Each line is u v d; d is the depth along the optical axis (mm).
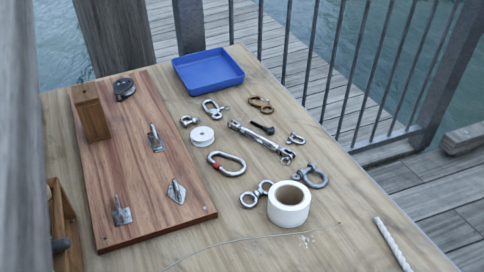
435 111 1908
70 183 853
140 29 1524
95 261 703
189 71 1132
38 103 265
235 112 974
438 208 1815
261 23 1317
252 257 676
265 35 3192
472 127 1995
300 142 862
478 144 2004
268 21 3369
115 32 1472
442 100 1865
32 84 265
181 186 783
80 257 700
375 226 695
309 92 2568
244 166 821
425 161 2033
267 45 3071
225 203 768
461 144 1952
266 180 780
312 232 700
